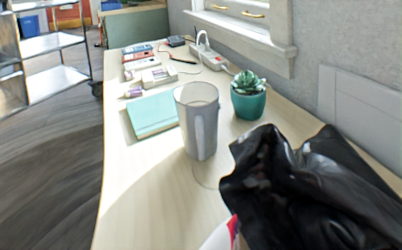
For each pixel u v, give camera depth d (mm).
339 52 430
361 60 391
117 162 390
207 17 955
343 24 416
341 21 419
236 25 780
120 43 1565
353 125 407
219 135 438
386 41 354
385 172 366
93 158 1288
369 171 326
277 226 288
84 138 1456
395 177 363
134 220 308
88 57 1919
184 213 305
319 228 258
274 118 473
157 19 1651
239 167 290
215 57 756
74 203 1091
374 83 371
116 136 457
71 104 1887
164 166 374
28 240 1052
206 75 704
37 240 1039
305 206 278
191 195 323
